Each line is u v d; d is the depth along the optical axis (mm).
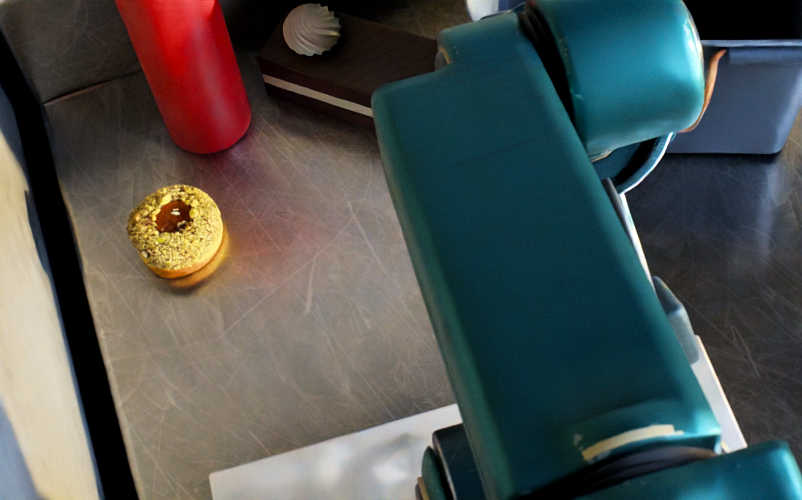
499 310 284
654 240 770
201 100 785
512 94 333
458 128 327
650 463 249
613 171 427
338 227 790
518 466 255
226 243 788
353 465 686
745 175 794
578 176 310
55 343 732
